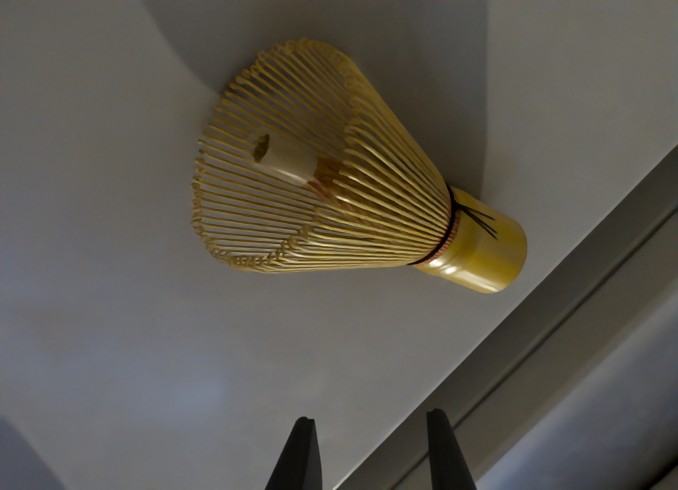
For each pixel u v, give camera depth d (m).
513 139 0.296
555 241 0.329
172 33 0.242
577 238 0.331
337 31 0.256
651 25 0.286
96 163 0.258
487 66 0.277
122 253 0.278
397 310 0.326
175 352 0.307
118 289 0.285
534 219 0.319
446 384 0.435
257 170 0.275
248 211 0.282
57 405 0.305
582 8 0.275
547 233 0.325
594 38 0.282
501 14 0.268
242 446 0.343
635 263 0.382
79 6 0.231
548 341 0.399
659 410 0.409
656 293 0.368
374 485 0.442
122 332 0.296
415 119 0.281
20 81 0.238
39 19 0.230
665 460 0.435
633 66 0.293
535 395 0.392
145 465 0.334
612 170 0.317
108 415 0.315
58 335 0.289
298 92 0.263
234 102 0.259
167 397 0.318
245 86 0.258
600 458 0.418
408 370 0.346
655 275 0.372
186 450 0.336
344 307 0.317
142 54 0.243
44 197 0.259
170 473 0.340
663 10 0.284
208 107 0.258
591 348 0.380
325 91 0.266
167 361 0.308
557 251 0.332
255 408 0.334
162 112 0.255
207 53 0.248
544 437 0.396
